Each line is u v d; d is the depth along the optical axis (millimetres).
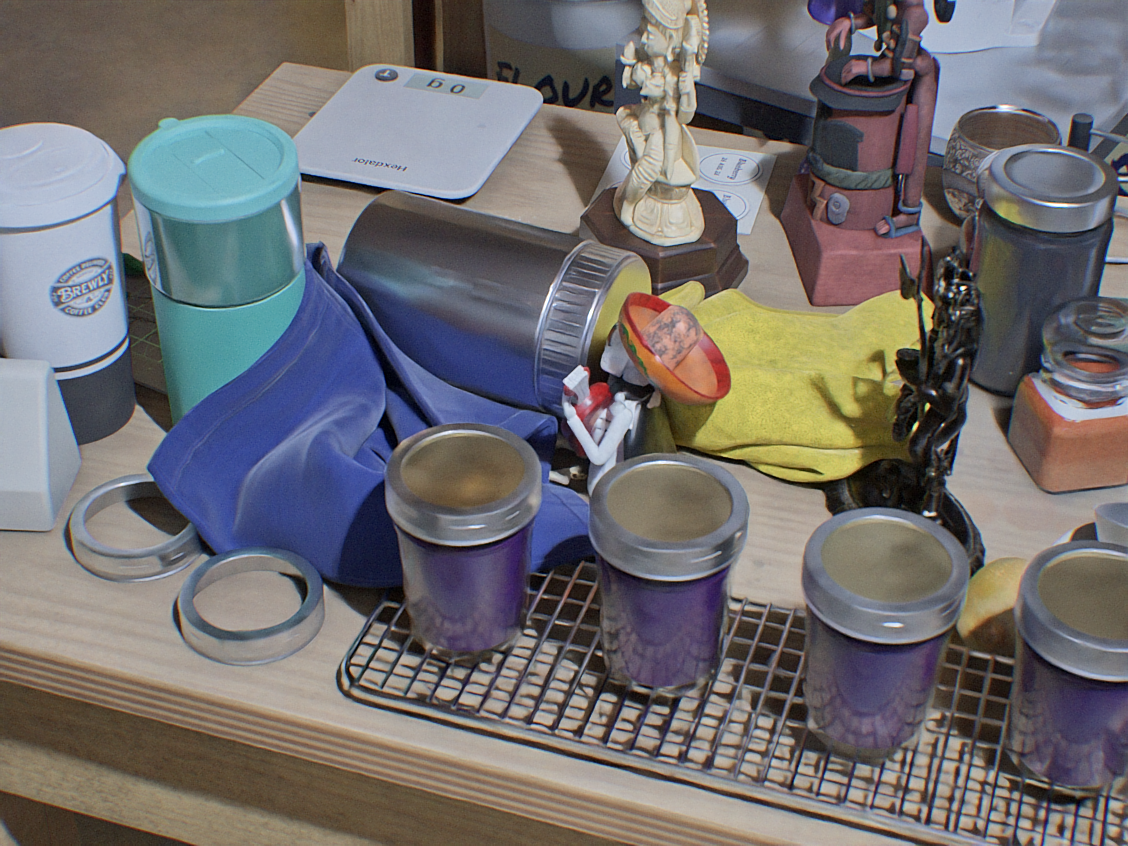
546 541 980
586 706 922
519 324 1051
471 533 862
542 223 1292
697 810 869
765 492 1057
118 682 944
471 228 1082
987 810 847
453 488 877
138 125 3230
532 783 887
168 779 1028
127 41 3496
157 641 957
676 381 972
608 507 865
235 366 1023
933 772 888
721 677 939
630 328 977
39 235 994
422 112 1384
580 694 906
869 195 1198
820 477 1041
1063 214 1043
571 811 890
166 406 1119
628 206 1189
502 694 928
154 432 1098
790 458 1049
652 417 1016
